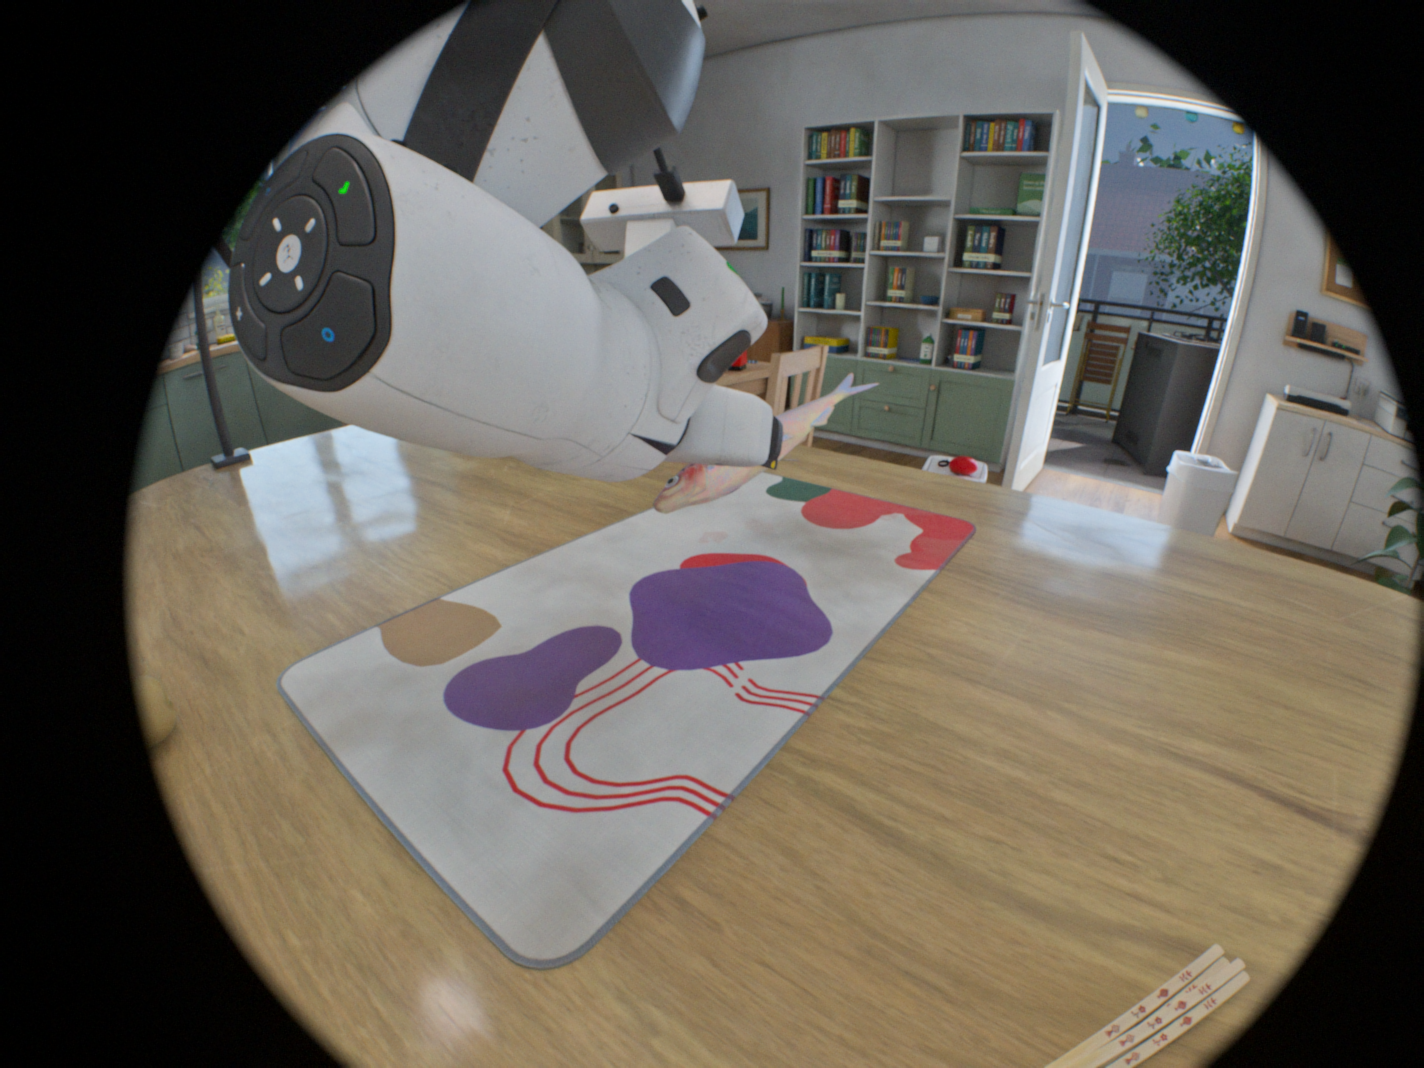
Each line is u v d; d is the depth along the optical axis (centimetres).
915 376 364.1
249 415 252.4
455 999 20.1
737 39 349.1
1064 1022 20.0
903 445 393.1
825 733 34.6
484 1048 18.6
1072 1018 20.1
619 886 25.0
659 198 29.7
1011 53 283.3
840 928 23.9
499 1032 19.2
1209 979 20.0
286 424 269.2
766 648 41.9
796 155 380.3
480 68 15.1
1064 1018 20.1
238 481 74.1
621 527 60.8
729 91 386.1
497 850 26.2
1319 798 29.2
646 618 45.0
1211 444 309.2
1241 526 282.6
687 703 36.3
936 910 24.6
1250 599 51.0
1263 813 28.7
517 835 27.1
